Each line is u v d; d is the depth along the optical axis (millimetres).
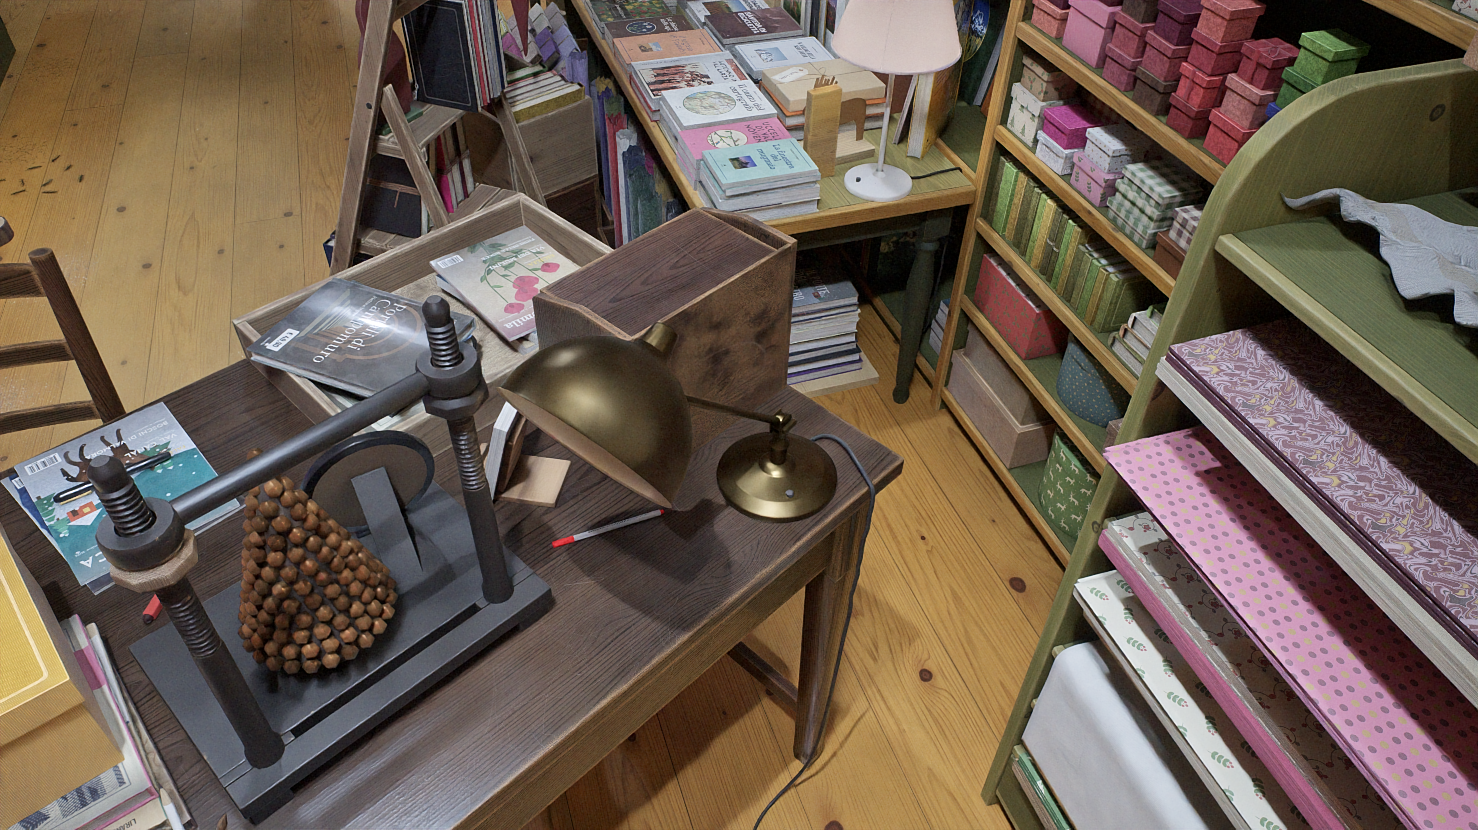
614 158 2504
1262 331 1052
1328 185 1008
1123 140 1778
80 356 1567
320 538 957
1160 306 1779
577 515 1259
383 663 1046
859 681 1990
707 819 1779
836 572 1441
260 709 932
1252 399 973
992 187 2152
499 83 2217
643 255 1283
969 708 1951
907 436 2504
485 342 1492
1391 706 900
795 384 2601
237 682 884
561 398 834
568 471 1309
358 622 1001
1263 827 1075
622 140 2389
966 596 2147
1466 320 858
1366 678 921
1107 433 2000
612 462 1003
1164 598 1153
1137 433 1185
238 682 886
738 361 1316
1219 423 984
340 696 1020
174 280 2921
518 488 1278
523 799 1117
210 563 1192
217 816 969
